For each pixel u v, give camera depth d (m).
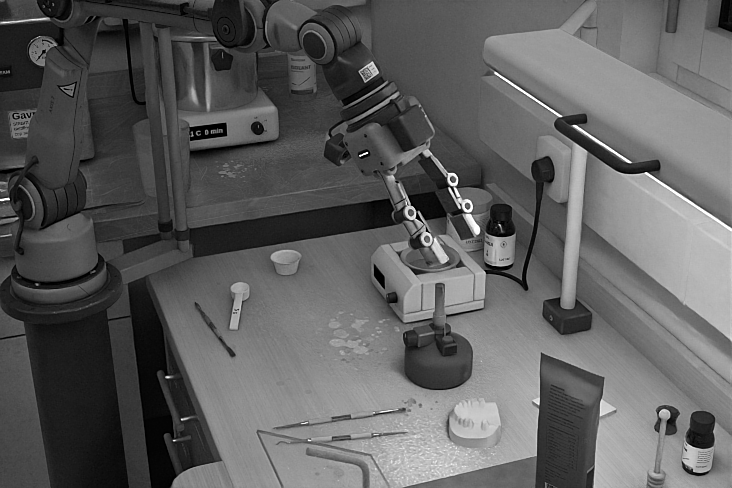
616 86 1.067
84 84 1.434
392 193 1.153
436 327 1.514
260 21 1.163
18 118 1.939
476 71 2.010
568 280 1.622
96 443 1.682
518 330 1.649
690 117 0.990
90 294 1.580
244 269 1.827
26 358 1.883
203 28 1.218
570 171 1.557
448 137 2.124
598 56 1.152
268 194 1.895
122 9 1.289
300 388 1.518
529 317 1.682
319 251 1.883
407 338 1.500
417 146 1.126
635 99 1.034
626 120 0.989
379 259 1.733
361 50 1.139
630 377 1.536
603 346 1.608
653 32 1.560
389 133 1.134
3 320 1.841
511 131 1.805
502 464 1.365
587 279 1.702
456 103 2.117
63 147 1.467
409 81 2.330
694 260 1.381
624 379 1.532
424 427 1.437
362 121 1.135
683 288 1.413
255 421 1.451
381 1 2.411
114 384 1.691
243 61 2.034
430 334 1.505
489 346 1.610
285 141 2.112
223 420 1.454
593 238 1.706
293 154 2.054
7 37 1.876
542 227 1.842
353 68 1.125
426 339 1.506
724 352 1.434
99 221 1.806
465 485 1.330
